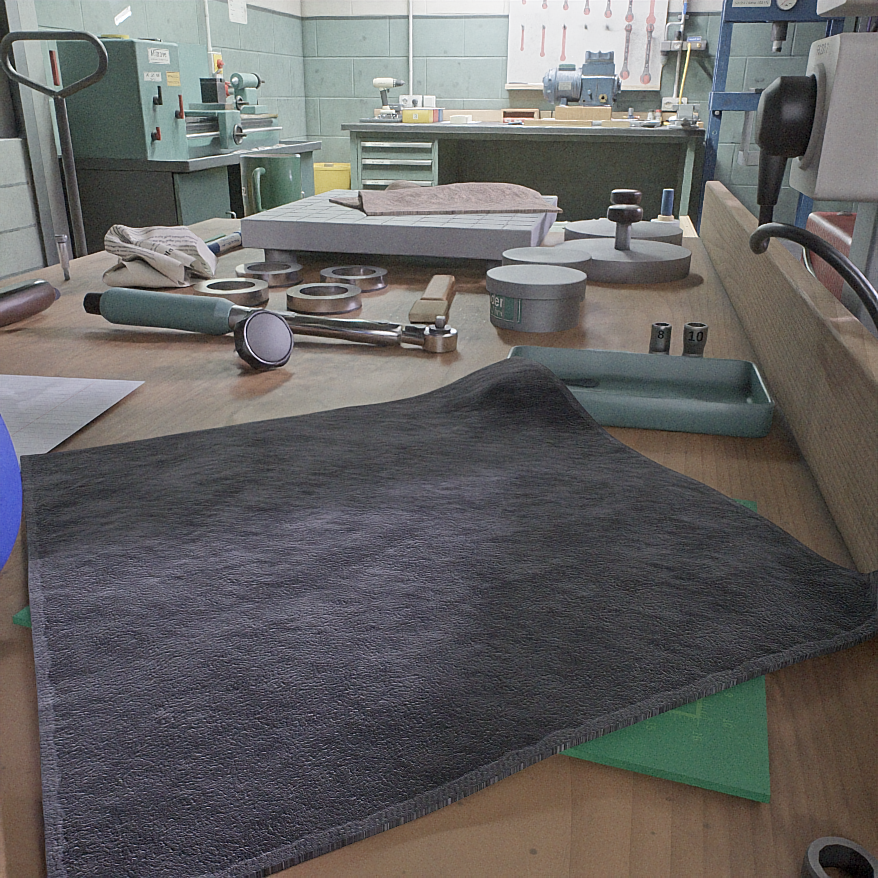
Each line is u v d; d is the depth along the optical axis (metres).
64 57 2.988
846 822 0.213
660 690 0.247
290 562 0.313
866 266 0.427
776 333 0.521
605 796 0.220
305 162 4.267
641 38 5.181
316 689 0.247
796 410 0.448
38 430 0.446
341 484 0.376
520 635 0.272
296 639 0.269
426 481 0.379
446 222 0.845
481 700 0.242
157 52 3.062
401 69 5.565
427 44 5.475
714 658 0.261
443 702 0.241
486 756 0.225
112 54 2.947
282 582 0.300
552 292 0.634
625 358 0.530
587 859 0.202
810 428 0.414
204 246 0.831
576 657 0.261
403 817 0.210
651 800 0.219
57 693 0.249
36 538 0.335
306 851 0.200
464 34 5.405
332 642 0.268
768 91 0.418
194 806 0.212
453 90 5.543
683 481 0.382
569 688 0.248
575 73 4.981
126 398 0.503
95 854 0.198
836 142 0.393
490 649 0.265
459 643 0.268
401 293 0.772
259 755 0.226
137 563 0.312
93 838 0.202
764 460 0.424
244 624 0.276
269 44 5.137
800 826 0.212
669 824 0.212
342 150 5.843
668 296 0.768
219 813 0.210
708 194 1.017
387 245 0.839
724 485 0.396
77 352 0.591
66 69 3.002
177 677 0.253
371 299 0.749
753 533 0.336
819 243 0.380
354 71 5.634
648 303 0.742
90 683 0.252
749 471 0.411
